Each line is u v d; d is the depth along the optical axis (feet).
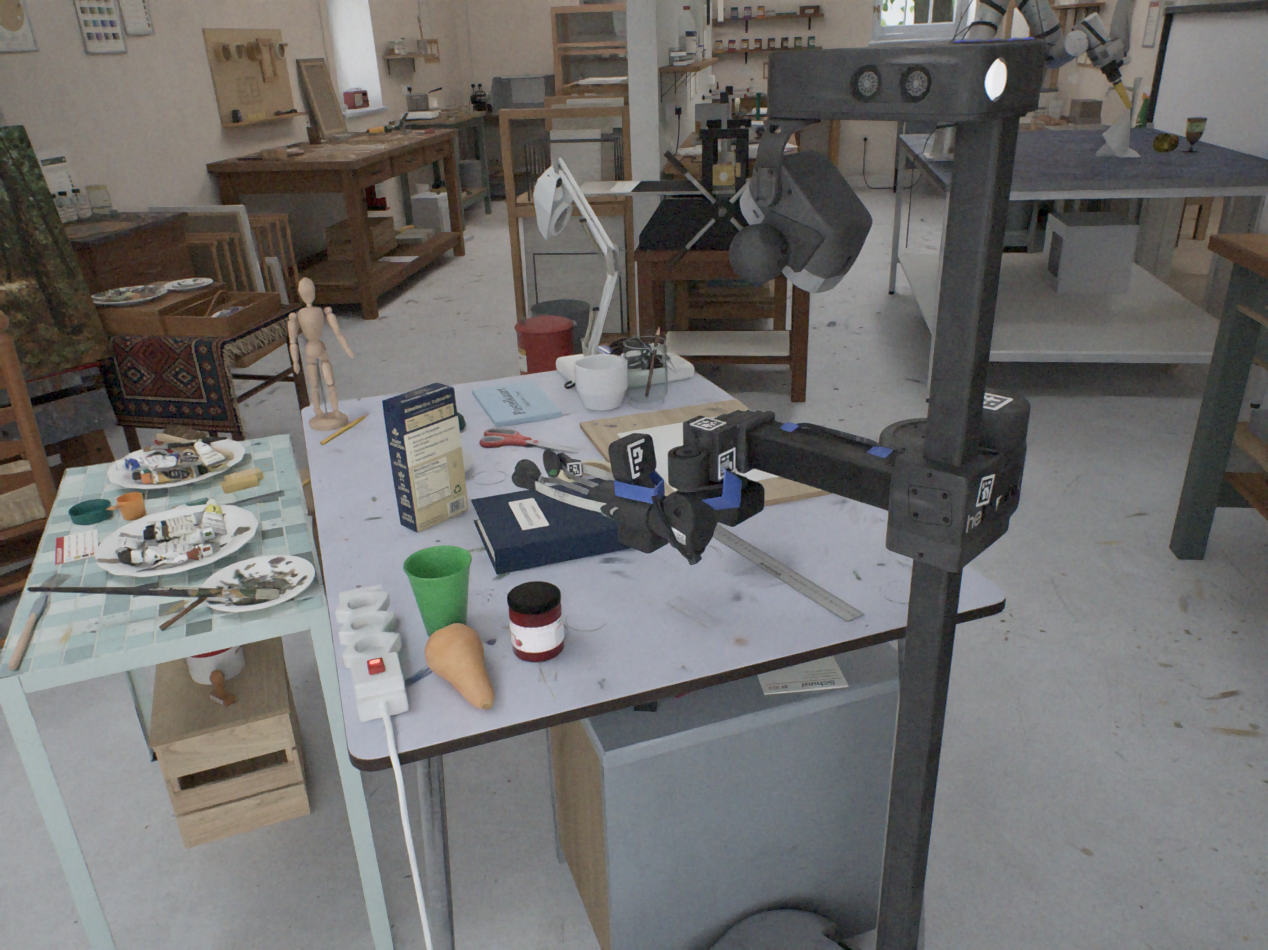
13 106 13.047
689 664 3.797
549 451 4.167
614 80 17.446
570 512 4.773
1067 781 6.542
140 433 13.269
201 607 4.594
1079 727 7.034
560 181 6.930
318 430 6.289
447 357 15.974
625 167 14.387
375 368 15.571
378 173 18.192
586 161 15.110
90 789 6.840
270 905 5.847
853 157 30.987
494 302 19.257
